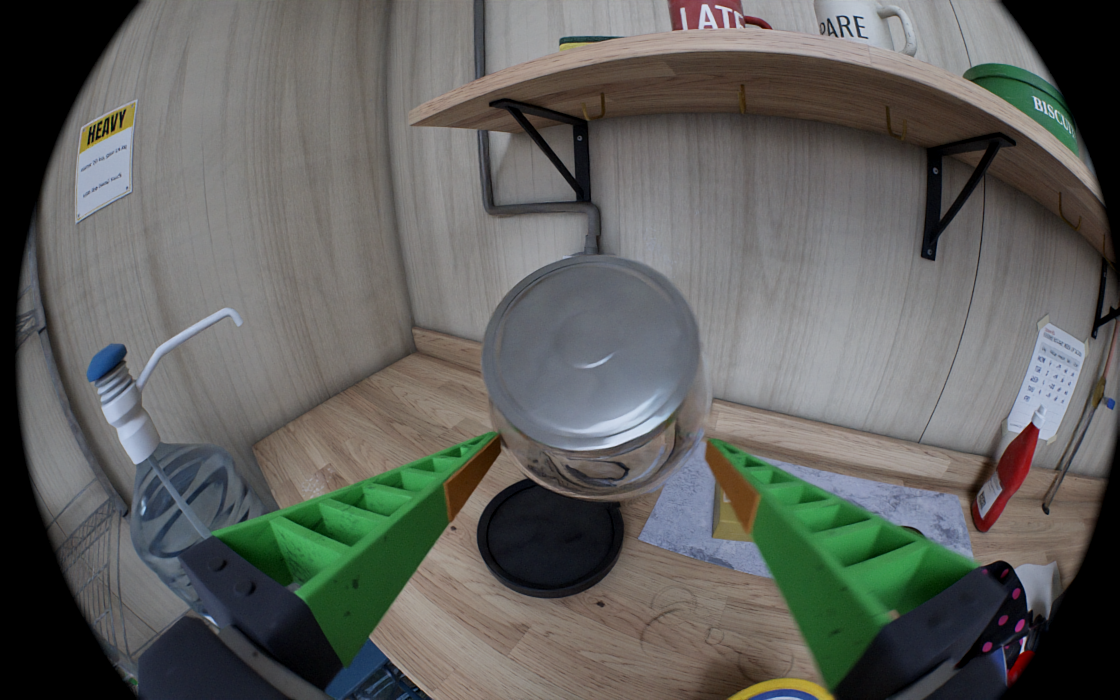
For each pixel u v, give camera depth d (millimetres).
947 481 299
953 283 247
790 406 459
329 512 66
